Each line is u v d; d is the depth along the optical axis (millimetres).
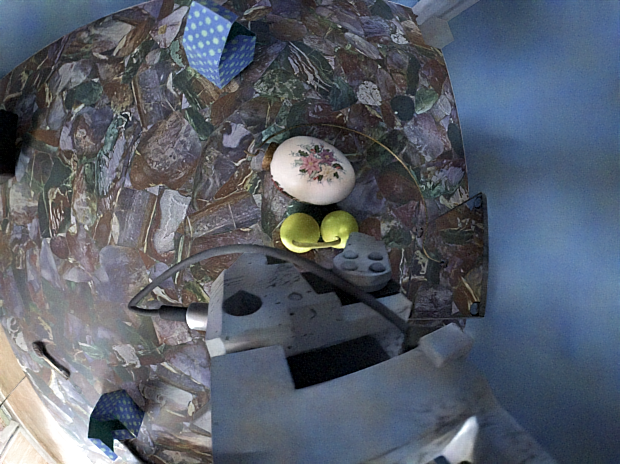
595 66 68
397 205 224
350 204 210
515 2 104
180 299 179
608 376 79
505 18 125
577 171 119
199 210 176
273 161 157
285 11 169
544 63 113
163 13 136
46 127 117
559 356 141
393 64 206
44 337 134
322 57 186
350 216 186
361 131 205
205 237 180
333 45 187
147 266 168
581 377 109
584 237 122
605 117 79
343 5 182
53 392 135
